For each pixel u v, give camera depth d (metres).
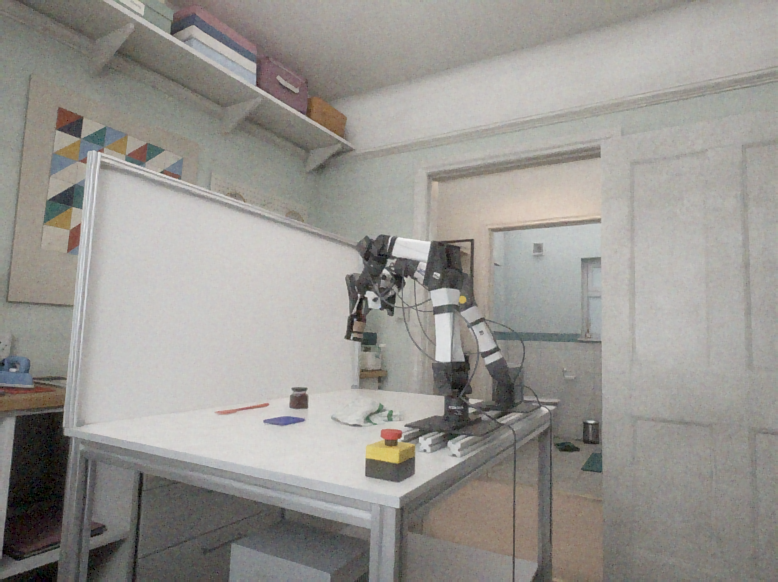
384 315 2.838
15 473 1.706
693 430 1.938
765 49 2.014
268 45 2.608
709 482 1.893
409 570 1.826
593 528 2.948
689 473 1.932
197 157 2.386
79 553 1.213
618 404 2.087
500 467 4.300
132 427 1.257
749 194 1.906
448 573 1.813
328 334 2.216
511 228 4.023
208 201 1.634
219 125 2.520
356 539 1.375
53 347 1.846
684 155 2.040
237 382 1.735
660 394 2.003
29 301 1.769
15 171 1.752
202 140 2.430
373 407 1.464
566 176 3.796
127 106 2.108
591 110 2.333
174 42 1.975
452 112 2.734
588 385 5.698
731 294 1.899
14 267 1.731
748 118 1.921
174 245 1.517
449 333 1.278
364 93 3.067
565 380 5.834
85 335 1.278
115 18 1.833
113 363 1.343
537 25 2.367
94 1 1.742
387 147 2.905
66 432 1.222
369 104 3.038
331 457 1.018
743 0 2.070
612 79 2.312
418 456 1.053
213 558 1.781
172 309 1.508
